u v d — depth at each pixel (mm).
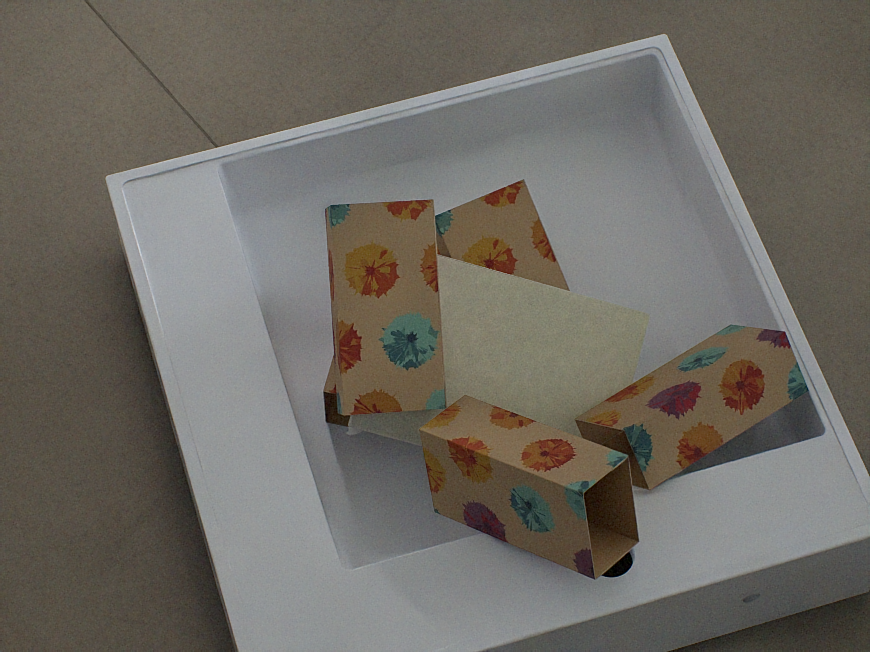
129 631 1759
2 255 1943
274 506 1690
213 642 1754
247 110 2021
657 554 1666
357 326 1675
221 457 1712
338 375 1698
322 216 1912
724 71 2039
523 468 1603
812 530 1675
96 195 1975
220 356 1758
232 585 1654
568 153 1943
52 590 1778
